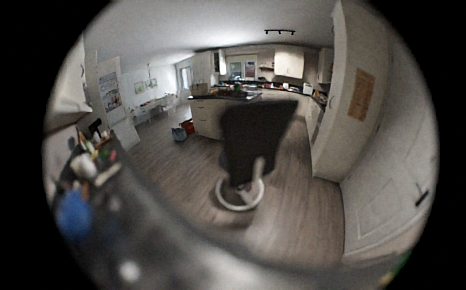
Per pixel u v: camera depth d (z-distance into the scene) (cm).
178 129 238.6
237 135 47.0
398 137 28.0
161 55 232.5
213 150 202.5
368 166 71.7
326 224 87.3
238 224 101.0
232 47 306.6
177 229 22.7
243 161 63.4
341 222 82.9
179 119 351.6
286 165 169.0
